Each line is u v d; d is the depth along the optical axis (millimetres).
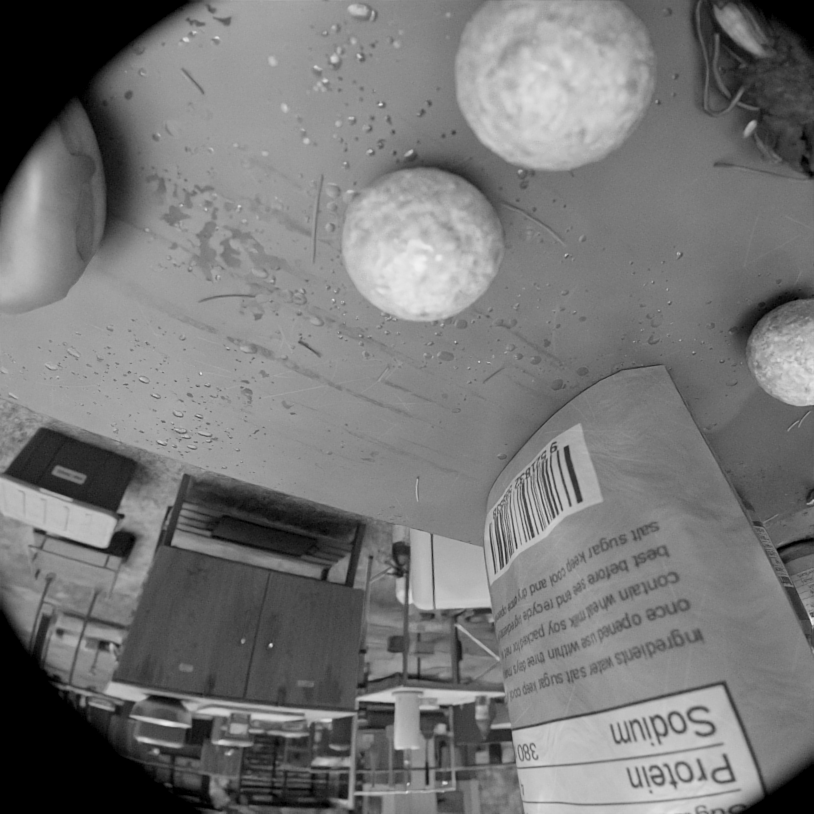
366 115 129
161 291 170
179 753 7969
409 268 119
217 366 202
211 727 8725
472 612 2610
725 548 147
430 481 286
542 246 167
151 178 136
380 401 226
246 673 1467
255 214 150
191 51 109
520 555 218
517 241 165
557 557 195
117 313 175
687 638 134
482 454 267
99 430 231
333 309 183
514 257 170
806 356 164
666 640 138
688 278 181
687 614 137
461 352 205
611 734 144
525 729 186
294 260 165
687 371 223
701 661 127
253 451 252
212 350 195
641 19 111
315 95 123
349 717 2441
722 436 267
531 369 215
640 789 126
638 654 143
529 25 82
